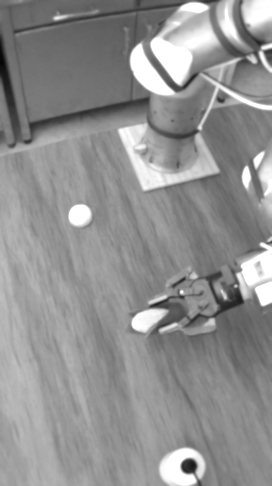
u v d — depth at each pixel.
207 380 1.007
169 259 1.142
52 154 1.274
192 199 1.227
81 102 2.167
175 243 1.164
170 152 1.201
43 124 2.354
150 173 1.246
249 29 0.728
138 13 1.823
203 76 0.973
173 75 0.890
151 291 1.101
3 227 1.160
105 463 0.912
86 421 0.952
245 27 0.730
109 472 0.904
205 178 1.261
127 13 1.815
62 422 0.948
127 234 1.169
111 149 1.291
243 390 0.999
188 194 1.234
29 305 1.068
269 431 0.957
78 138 1.304
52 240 1.150
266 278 0.867
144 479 0.900
